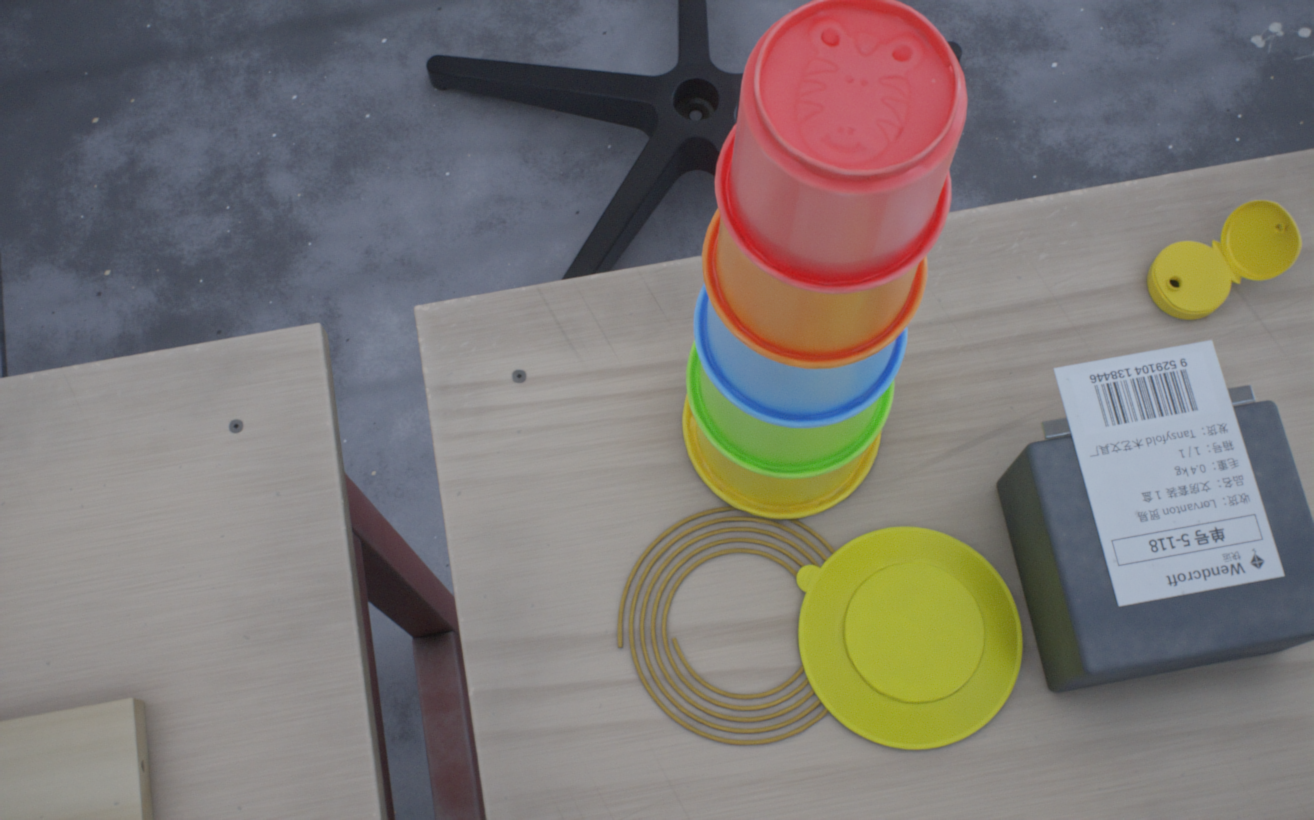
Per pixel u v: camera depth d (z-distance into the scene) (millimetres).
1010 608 742
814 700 736
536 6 1764
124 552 766
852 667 726
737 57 1738
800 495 743
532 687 741
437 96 1733
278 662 748
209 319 1659
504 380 788
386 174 1705
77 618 757
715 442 698
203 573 762
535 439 778
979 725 727
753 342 568
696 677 739
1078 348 786
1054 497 686
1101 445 692
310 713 740
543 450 776
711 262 582
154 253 1684
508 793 727
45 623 756
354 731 737
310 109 1732
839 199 450
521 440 778
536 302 800
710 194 1689
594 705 738
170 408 788
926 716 721
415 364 1638
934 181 461
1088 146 1695
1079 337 787
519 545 762
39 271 1681
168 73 1750
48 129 1732
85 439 784
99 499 775
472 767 1337
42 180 1714
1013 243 804
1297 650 738
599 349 792
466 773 1335
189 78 1747
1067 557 678
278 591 758
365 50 1752
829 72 458
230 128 1727
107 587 761
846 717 729
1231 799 718
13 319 1665
